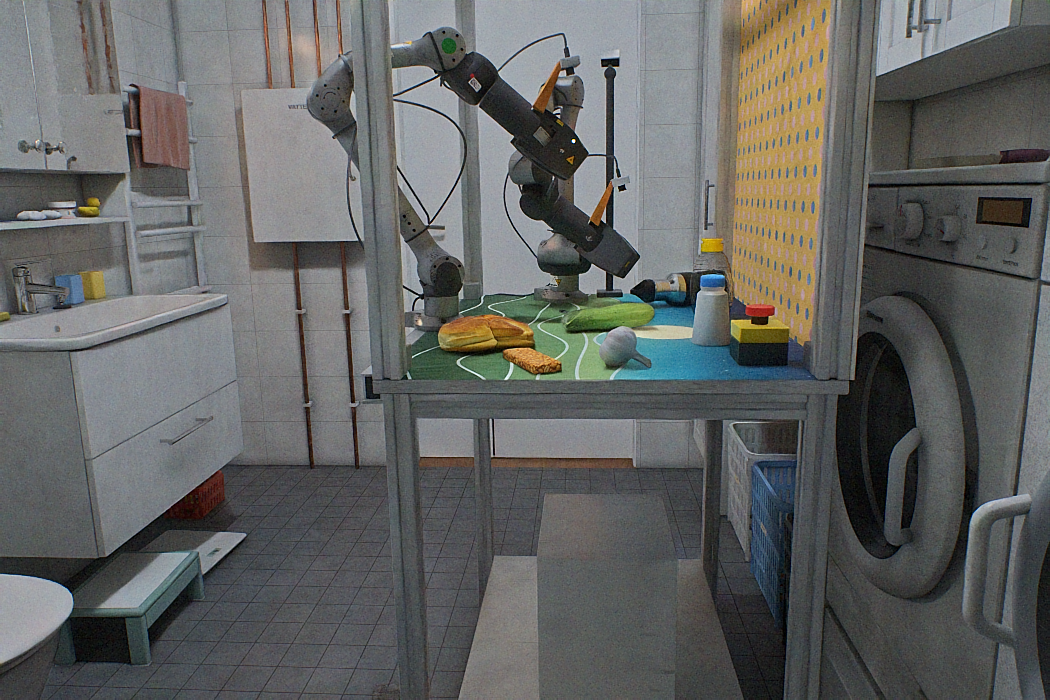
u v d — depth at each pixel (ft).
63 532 6.096
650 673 4.485
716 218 5.781
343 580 7.764
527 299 5.856
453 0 9.916
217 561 8.069
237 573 7.952
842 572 4.765
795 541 3.532
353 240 9.934
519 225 10.442
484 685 4.861
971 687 3.164
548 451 11.073
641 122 9.781
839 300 3.214
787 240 4.241
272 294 10.610
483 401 3.433
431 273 4.502
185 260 10.247
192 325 7.497
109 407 6.174
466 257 5.991
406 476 3.537
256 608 7.270
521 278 10.589
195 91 10.121
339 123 4.338
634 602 4.401
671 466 10.687
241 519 9.280
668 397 3.361
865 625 4.364
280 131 9.717
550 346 4.078
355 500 9.785
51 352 5.789
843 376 3.248
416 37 10.043
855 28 2.996
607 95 5.640
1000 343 2.934
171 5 9.922
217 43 9.974
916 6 5.585
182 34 9.984
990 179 2.991
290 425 10.987
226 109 10.139
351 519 9.216
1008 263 2.853
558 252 5.612
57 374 5.822
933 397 3.201
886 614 4.045
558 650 4.503
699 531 8.705
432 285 4.571
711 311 3.969
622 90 9.986
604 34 9.863
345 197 9.826
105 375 6.124
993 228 2.956
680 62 9.599
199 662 6.444
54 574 7.679
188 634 6.860
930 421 3.187
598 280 10.515
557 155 4.586
